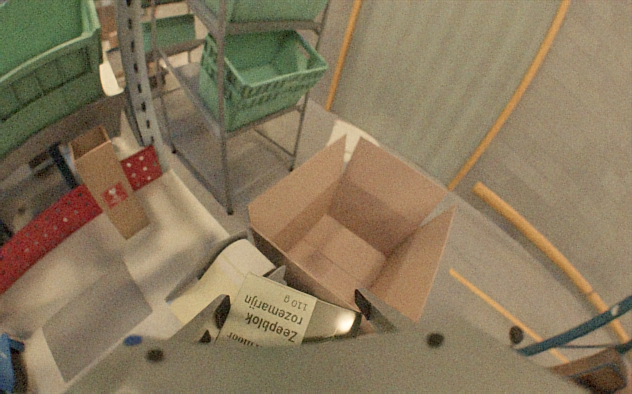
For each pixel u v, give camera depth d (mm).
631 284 932
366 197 968
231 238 405
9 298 195
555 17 874
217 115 1156
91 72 274
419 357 55
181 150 1658
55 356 201
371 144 849
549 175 1561
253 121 1269
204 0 766
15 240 227
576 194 1400
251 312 140
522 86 1384
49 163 1211
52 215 320
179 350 57
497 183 1992
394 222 945
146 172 534
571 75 1041
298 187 717
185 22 1625
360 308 158
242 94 924
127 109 429
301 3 891
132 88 386
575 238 1524
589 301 1488
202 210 556
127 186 383
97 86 321
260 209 596
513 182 1864
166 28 1521
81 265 359
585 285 1478
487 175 2033
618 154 924
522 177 1776
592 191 1252
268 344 130
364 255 1071
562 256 1668
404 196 862
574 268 1605
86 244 395
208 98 1129
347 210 1081
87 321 291
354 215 1070
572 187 1414
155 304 377
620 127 830
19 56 210
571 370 550
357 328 143
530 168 1682
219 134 1171
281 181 625
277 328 137
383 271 977
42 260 312
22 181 980
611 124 901
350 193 1011
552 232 1721
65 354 219
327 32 2320
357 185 963
